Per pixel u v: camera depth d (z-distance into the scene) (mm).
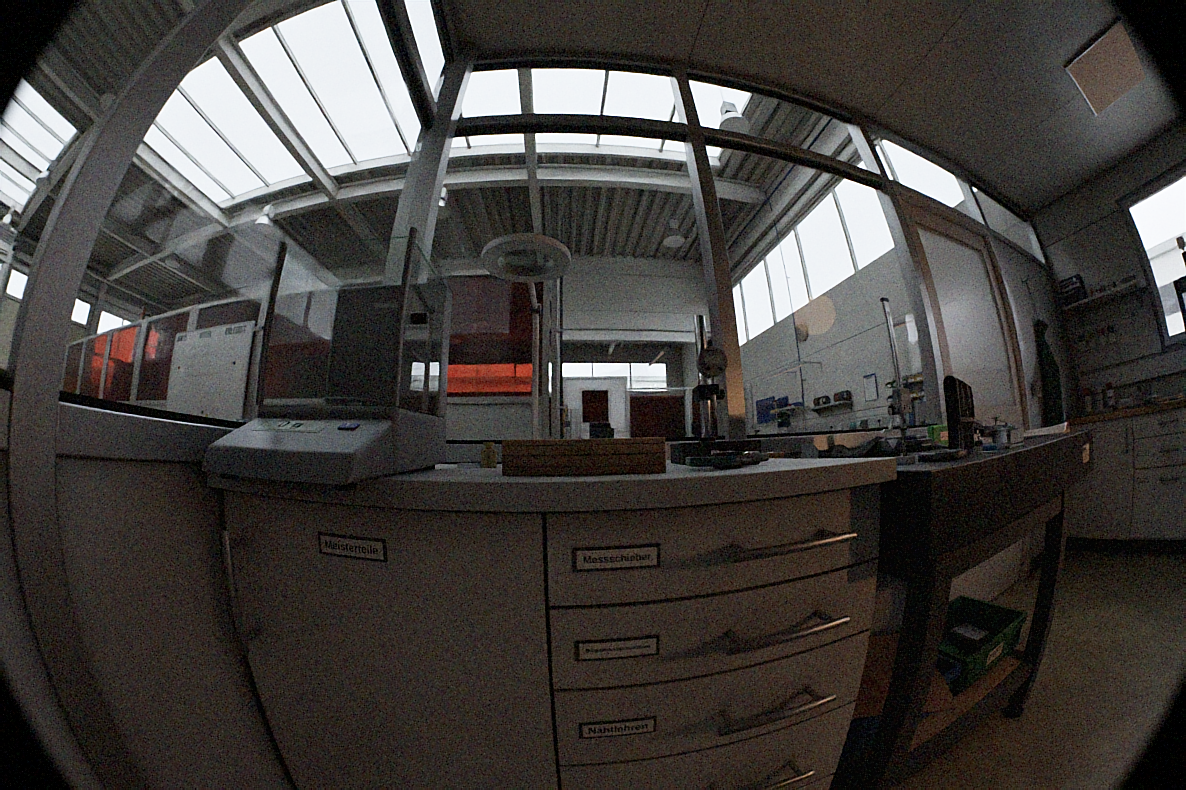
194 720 175
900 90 1093
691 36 1107
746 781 338
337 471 277
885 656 668
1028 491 372
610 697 351
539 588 365
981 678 483
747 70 1250
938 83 940
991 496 360
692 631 370
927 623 385
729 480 368
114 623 125
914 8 617
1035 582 977
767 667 369
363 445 309
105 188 115
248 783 196
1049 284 1452
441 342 569
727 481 368
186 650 217
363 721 314
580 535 377
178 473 279
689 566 381
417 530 363
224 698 245
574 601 366
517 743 331
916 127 1287
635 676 357
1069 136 657
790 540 394
